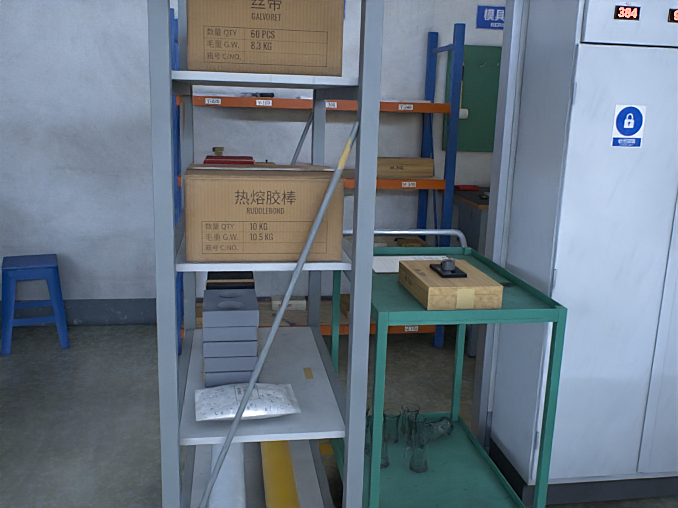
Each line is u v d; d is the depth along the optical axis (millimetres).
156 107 1361
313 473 2240
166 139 1378
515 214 2332
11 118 3624
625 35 1925
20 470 2416
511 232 2365
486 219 3463
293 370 2005
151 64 1341
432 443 2362
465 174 4094
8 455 2513
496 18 3905
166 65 1346
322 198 1518
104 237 3843
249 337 1855
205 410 1650
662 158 2030
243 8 1424
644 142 2009
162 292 1449
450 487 2095
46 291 3860
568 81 1963
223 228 1499
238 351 1856
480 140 4044
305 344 2221
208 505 1938
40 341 3664
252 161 2017
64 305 3895
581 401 2179
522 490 2285
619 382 2185
